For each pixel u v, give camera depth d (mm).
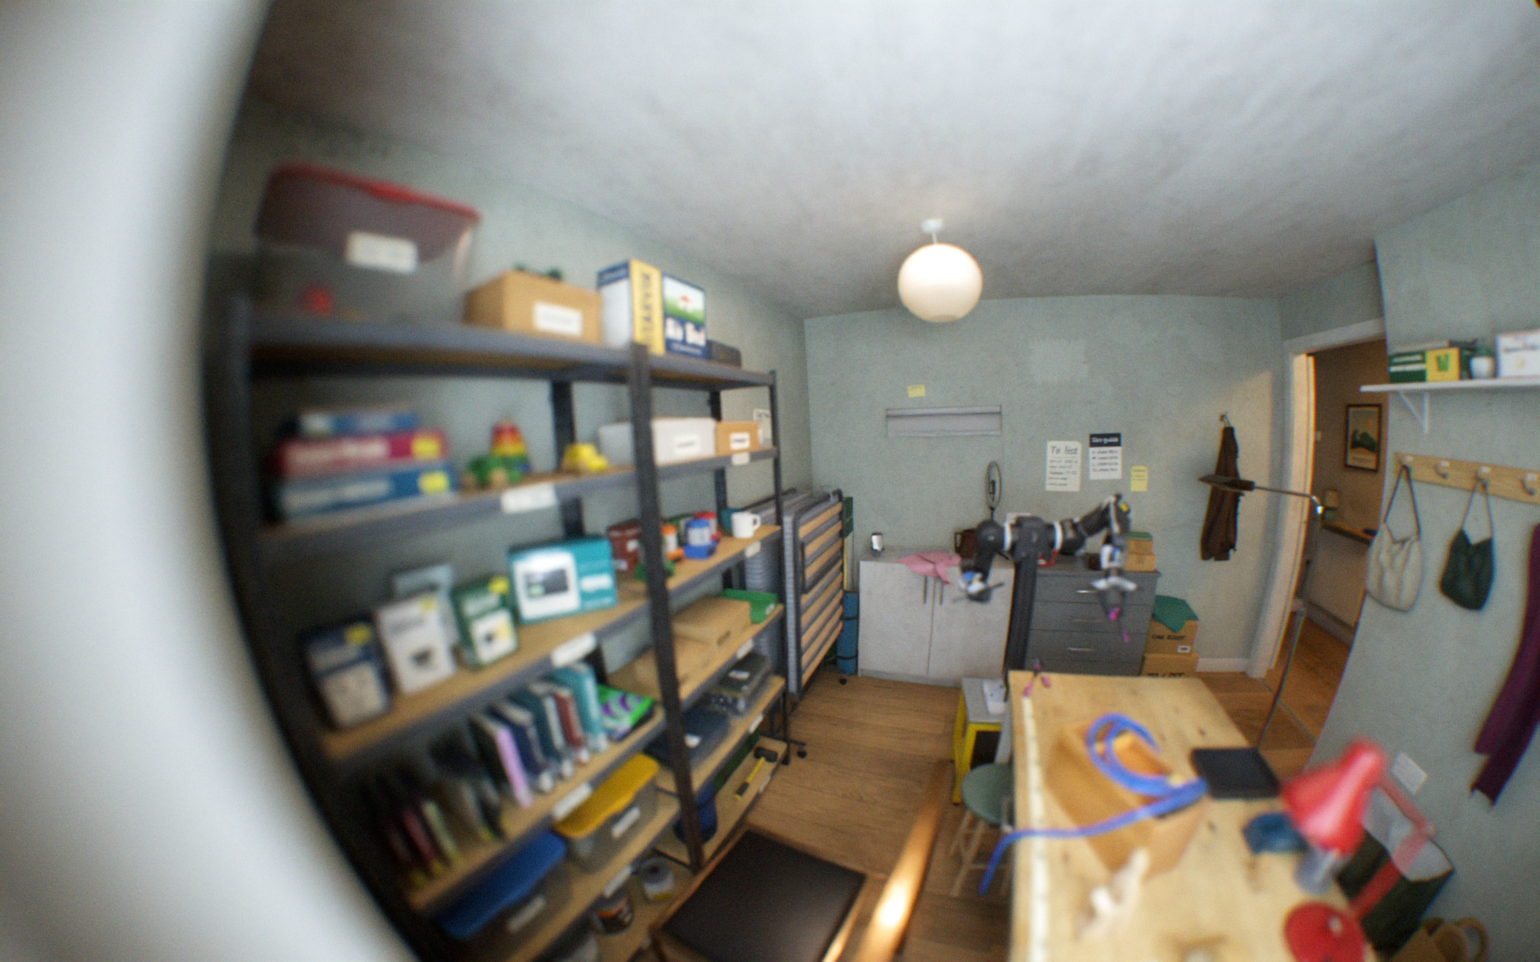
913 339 2558
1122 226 1149
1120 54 452
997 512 2467
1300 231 757
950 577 2281
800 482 2813
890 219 1361
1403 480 597
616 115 769
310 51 349
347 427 516
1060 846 610
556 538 1163
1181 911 370
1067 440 2207
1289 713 1238
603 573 987
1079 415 2151
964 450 2516
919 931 979
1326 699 1171
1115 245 1315
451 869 551
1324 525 1836
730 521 1735
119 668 56
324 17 304
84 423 50
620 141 869
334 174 393
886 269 1884
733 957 692
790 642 1899
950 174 1030
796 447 2745
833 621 2348
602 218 1249
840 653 2669
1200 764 658
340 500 465
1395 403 615
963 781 1171
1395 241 468
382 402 736
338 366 625
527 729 760
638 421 1005
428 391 826
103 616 54
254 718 200
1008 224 1306
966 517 2564
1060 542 1339
